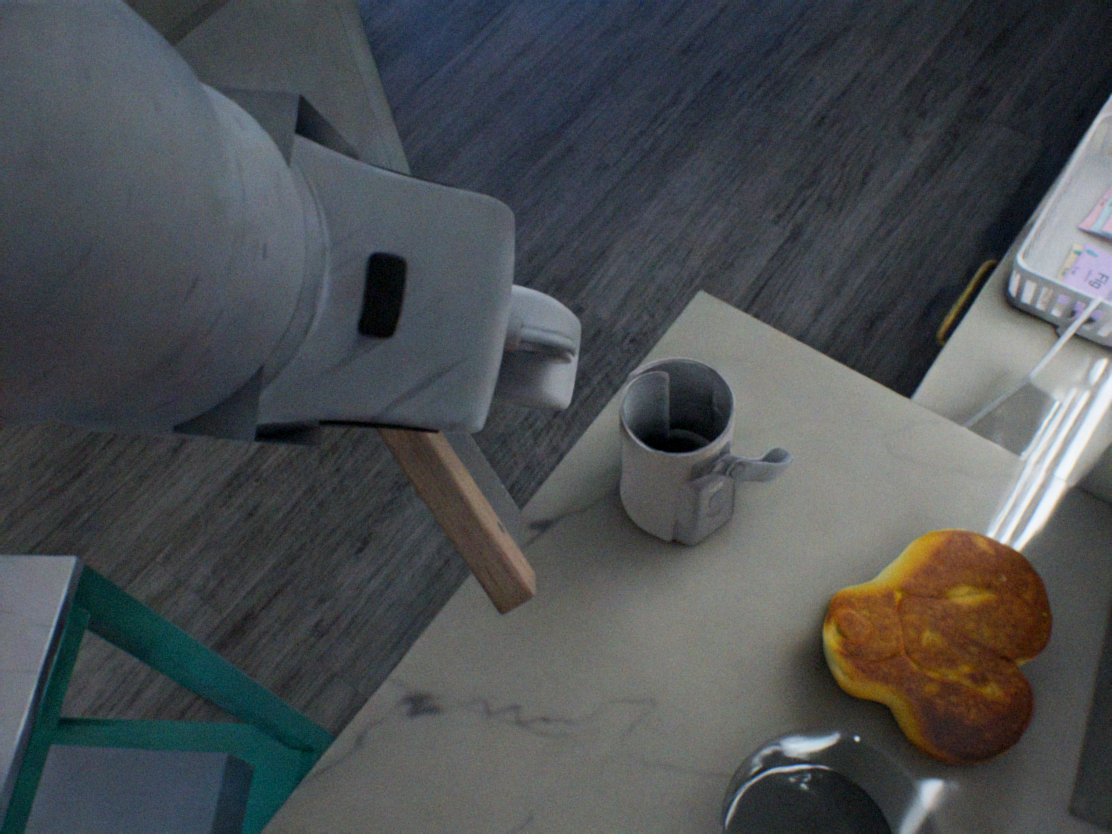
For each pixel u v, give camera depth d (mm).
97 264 154
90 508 1845
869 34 2282
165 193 165
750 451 785
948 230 1983
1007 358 975
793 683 692
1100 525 729
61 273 148
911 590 663
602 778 672
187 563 1771
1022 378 823
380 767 690
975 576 661
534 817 664
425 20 2452
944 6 2306
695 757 674
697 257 2007
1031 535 730
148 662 986
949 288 1913
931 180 2051
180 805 1251
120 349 173
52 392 171
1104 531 726
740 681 696
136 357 180
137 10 1270
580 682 706
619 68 2303
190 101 179
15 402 169
